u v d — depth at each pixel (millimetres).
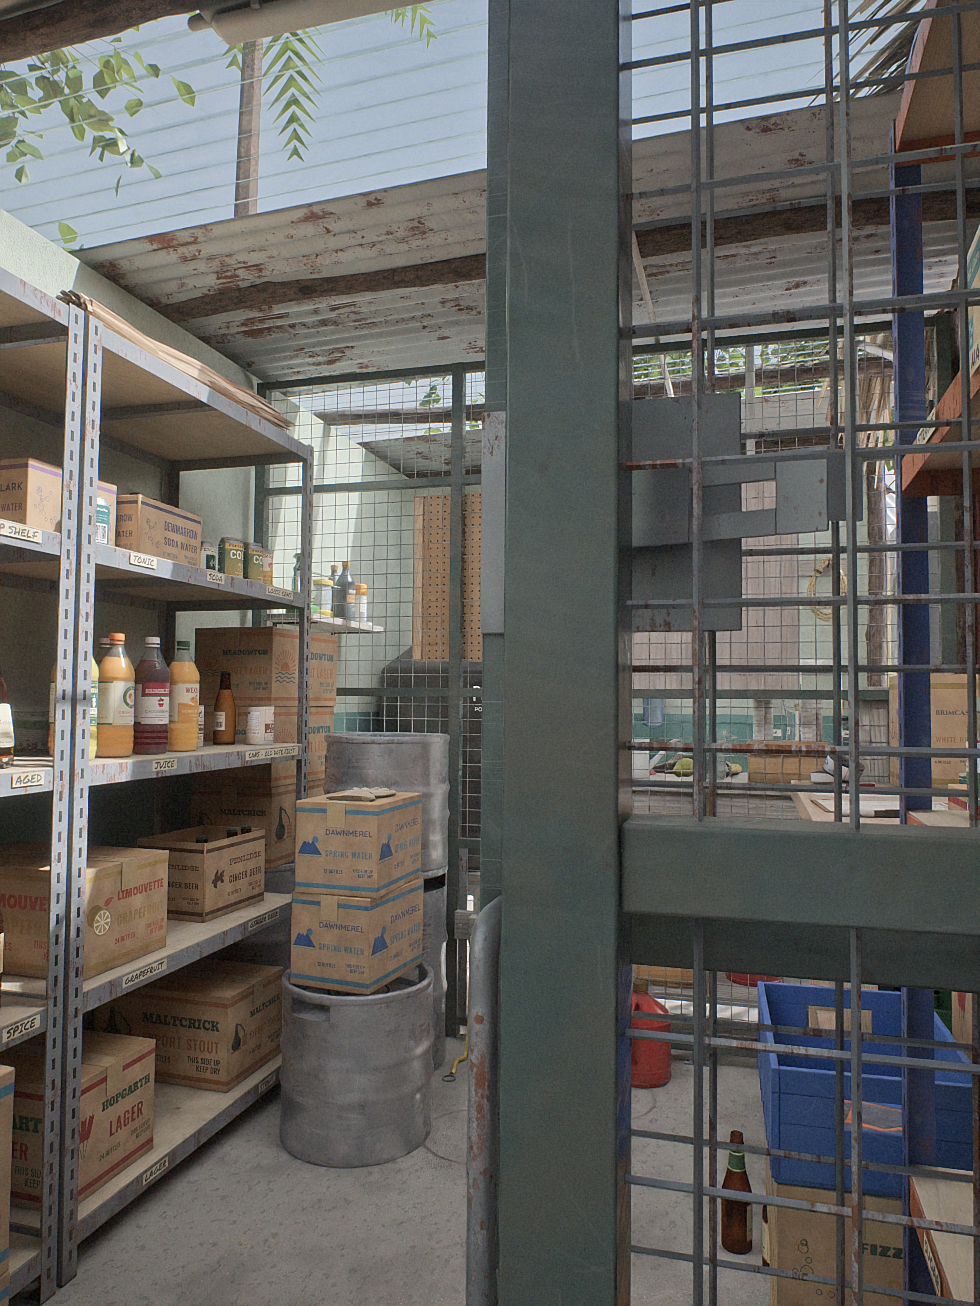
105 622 2516
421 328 3011
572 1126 293
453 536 3010
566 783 299
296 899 2222
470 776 3894
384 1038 2138
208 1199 1962
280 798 2721
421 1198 1976
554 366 307
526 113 314
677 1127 2317
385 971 2217
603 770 296
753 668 378
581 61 310
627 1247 314
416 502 3097
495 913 362
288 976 2286
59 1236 1662
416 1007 2202
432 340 3094
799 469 333
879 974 347
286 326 2974
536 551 306
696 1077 299
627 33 331
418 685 3957
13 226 2199
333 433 3919
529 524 307
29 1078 1780
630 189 336
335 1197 1976
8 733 1616
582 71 309
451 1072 2628
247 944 2688
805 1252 1220
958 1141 1180
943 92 1066
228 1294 1647
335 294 2657
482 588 396
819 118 1956
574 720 299
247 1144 2208
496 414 398
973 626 352
